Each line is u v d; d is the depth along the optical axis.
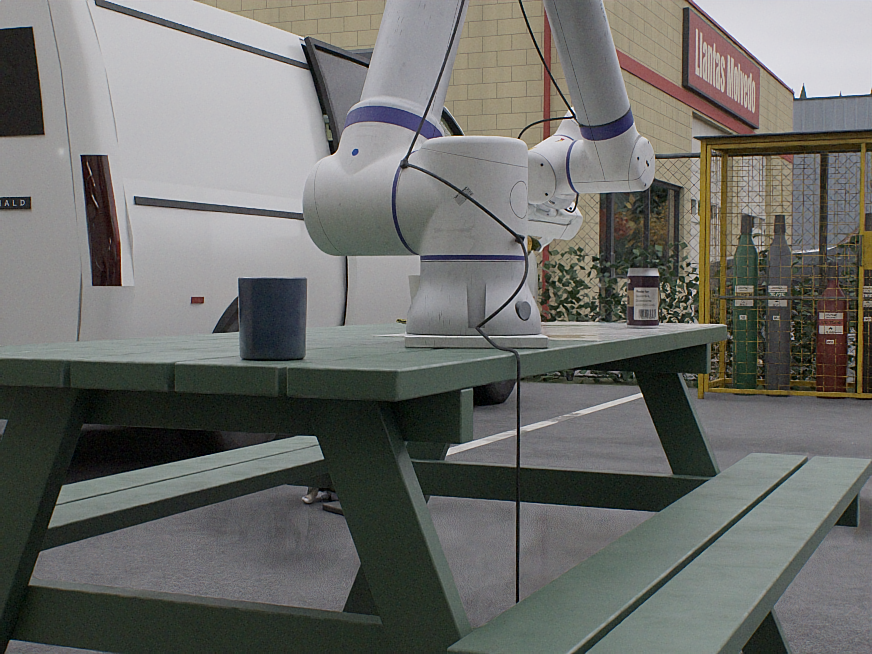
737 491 2.472
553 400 9.387
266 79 6.365
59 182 5.125
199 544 4.162
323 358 1.609
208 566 3.839
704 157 9.489
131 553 4.022
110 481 2.564
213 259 5.673
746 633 1.548
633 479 2.937
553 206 2.680
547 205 2.683
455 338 1.875
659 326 2.856
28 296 5.180
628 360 2.934
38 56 5.171
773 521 2.160
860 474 2.719
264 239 6.060
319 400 1.613
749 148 9.379
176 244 5.428
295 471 2.798
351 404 1.596
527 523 4.547
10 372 1.619
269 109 6.309
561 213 2.735
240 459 2.889
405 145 2.014
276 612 1.691
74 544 4.159
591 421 7.955
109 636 1.793
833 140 9.139
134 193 5.231
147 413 1.759
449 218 1.901
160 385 1.534
